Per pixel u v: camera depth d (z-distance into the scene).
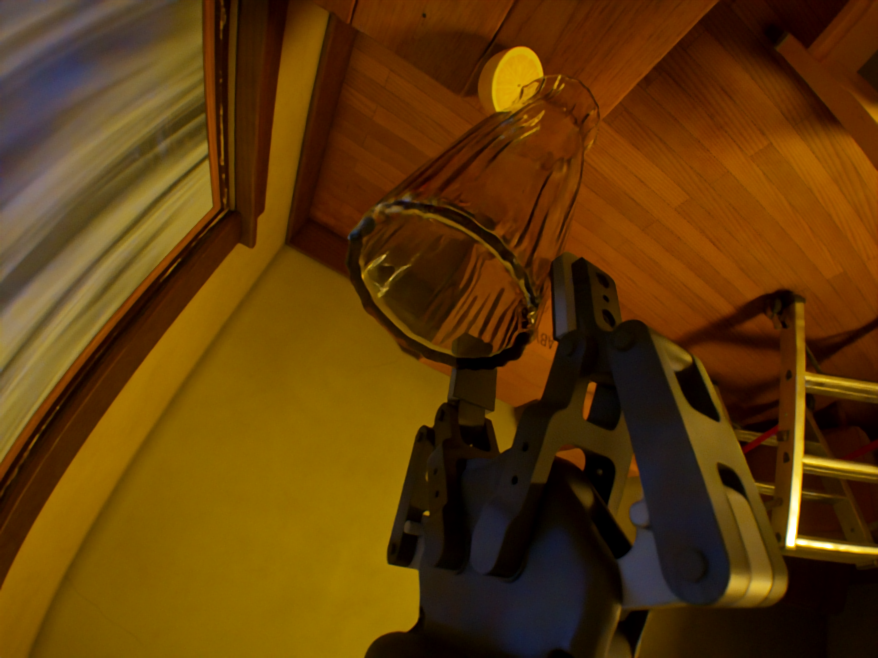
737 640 1.713
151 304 0.671
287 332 1.319
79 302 0.505
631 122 0.877
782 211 0.917
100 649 0.745
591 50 0.301
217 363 1.170
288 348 1.298
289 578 1.023
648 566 0.066
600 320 0.107
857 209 0.829
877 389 0.934
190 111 0.566
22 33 0.231
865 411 1.445
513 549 0.084
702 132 0.838
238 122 0.620
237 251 0.992
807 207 0.882
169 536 0.930
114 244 0.670
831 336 1.190
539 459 0.089
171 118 0.531
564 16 0.287
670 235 1.100
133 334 0.637
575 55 0.309
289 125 0.869
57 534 0.667
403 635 0.094
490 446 0.150
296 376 1.273
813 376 0.994
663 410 0.070
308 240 1.489
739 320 1.282
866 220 0.839
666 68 0.757
